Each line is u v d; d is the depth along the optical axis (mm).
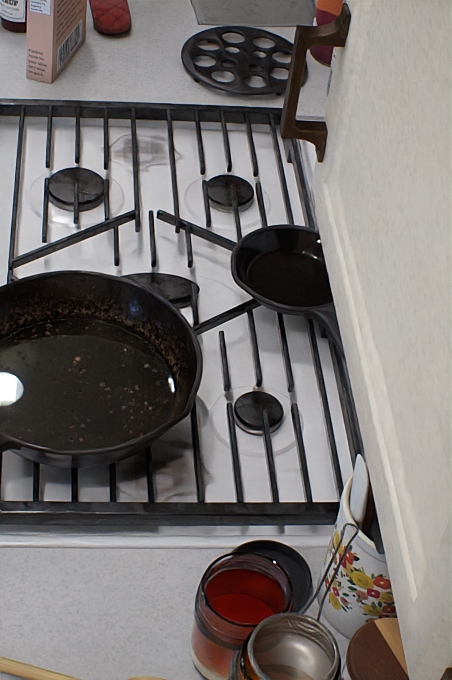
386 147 674
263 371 1437
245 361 1446
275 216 1648
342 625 1155
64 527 1246
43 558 1196
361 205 729
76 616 1152
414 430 610
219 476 1317
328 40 741
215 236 1533
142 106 1722
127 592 1179
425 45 600
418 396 605
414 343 614
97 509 1210
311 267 1500
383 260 677
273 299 1451
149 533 1252
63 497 1273
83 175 1631
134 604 1169
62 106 1705
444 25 568
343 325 740
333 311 1409
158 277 1501
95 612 1158
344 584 1120
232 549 1230
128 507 1216
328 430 1320
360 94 735
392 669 1059
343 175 778
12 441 1189
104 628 1146
